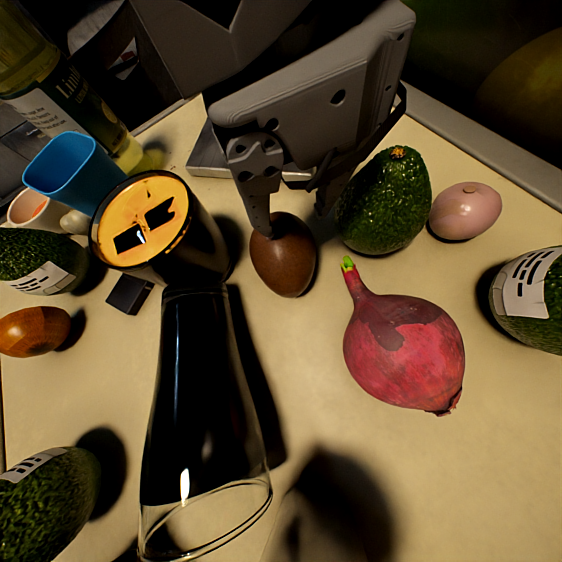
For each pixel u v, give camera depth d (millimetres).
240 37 52
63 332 225
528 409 150
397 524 144
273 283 173
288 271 166
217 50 52
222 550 158
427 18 226
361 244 168
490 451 147
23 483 141
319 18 60
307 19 58
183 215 156
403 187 128
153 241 154
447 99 253
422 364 109
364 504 151
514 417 150
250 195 93
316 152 78
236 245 240
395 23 59
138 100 636
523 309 129
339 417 170
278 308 207
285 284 169
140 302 234
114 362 223
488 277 181
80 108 203
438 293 184
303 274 170
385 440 160
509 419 150
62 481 150
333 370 181
